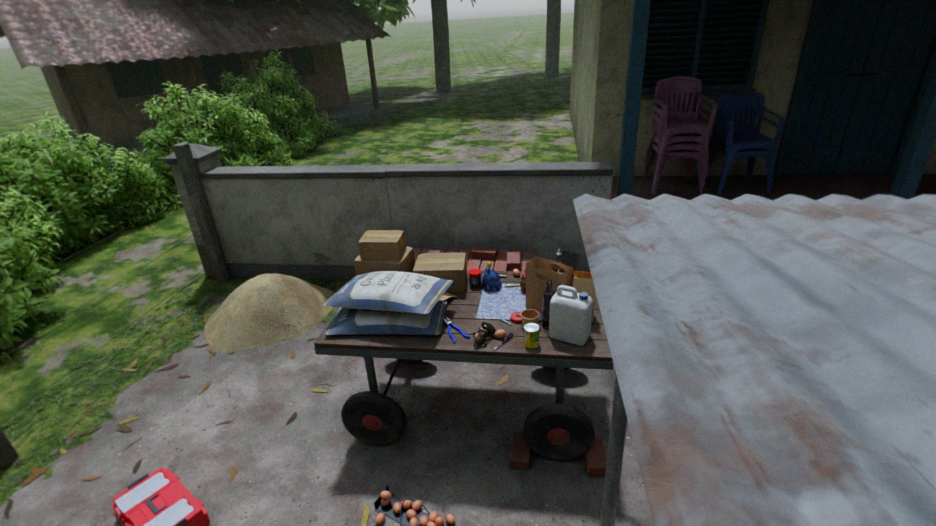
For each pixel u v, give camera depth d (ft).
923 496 0.807
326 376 11.473
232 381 11.488
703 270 1.852
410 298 8.237
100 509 8.574
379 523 7.978
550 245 14.083
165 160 14.544
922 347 1.267
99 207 20.104
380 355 8.376
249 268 15.980
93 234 19.318
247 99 30.070
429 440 9.577
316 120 33.855
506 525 7.907
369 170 13.943
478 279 9.811
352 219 14.635
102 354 12.731
